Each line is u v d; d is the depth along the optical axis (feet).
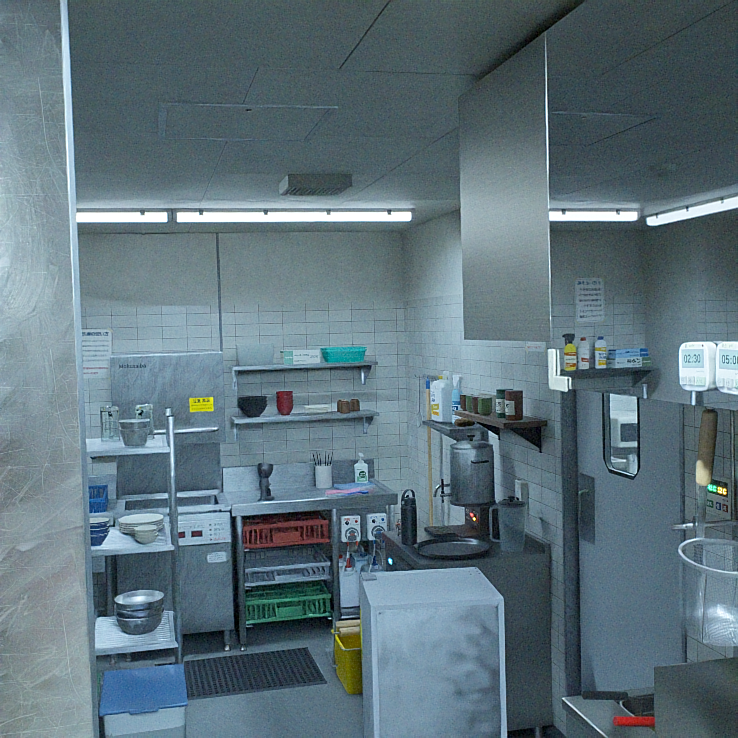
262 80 7.656
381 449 20.527
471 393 16.412
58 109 4.514
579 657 13.000
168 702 11.218
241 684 16.178
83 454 4.742
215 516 17.712
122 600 13.389
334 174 12.490
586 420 12.494
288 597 18.307
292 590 19.117
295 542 18.265
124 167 11.505
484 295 7.553
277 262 19.845
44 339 4.544
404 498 14.068
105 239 19.041
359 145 10.532
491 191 7.313
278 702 15.446
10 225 4.487
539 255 6.475
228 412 19.745
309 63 7.202
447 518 18.033
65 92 4.516
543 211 6.382
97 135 9.601
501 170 7.093
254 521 18.883
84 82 7.562
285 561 19.781
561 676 13.201
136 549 12.565
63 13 4.593
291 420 19.121
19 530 4.555
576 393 12.754
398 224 18.940
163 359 17.330
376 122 9.364
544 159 6.333
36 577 4.582
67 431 4.586
